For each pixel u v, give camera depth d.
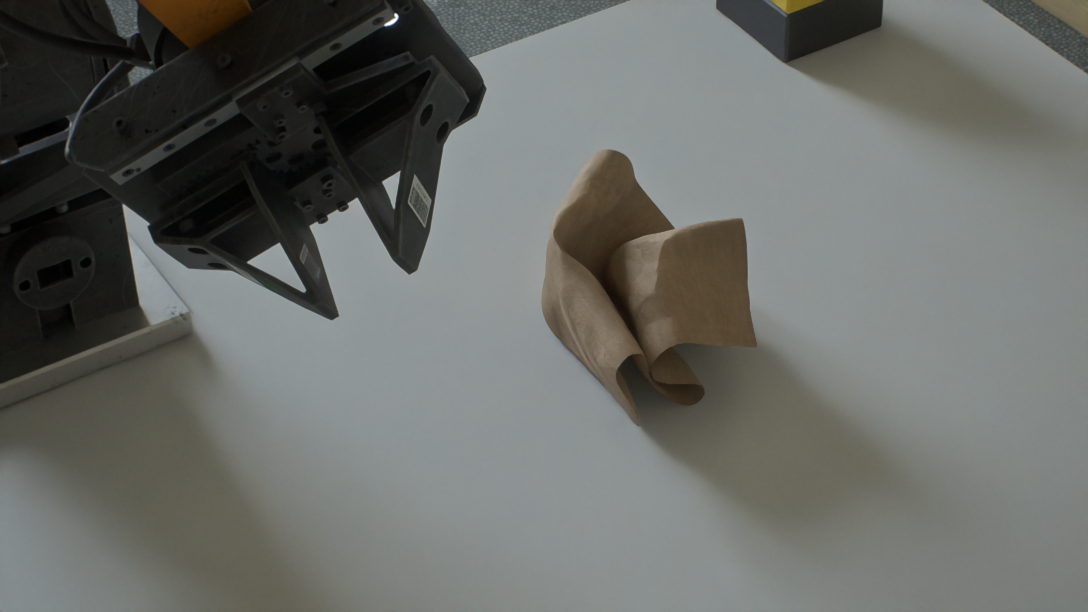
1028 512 1.043
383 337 1.144
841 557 1.025
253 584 1.021
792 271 1.175
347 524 1.047
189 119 0.716
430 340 1.141
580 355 1.115
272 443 1.088
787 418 1.093
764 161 1.246
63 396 1.117
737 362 1.124
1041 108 1.277
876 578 1.015
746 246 1.097
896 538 1.033
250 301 1.167
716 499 1.054
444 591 1.015
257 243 0.751
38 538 1.045
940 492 1.054
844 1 1.312
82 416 1.105
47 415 1.107
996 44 1.325
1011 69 1.306
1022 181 1.228
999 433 1.082
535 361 1.128
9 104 1.016
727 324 1.091
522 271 1.180
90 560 1.034
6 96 1.013
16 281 1.081
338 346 1.140
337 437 1.091
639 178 1.237
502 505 1.054
